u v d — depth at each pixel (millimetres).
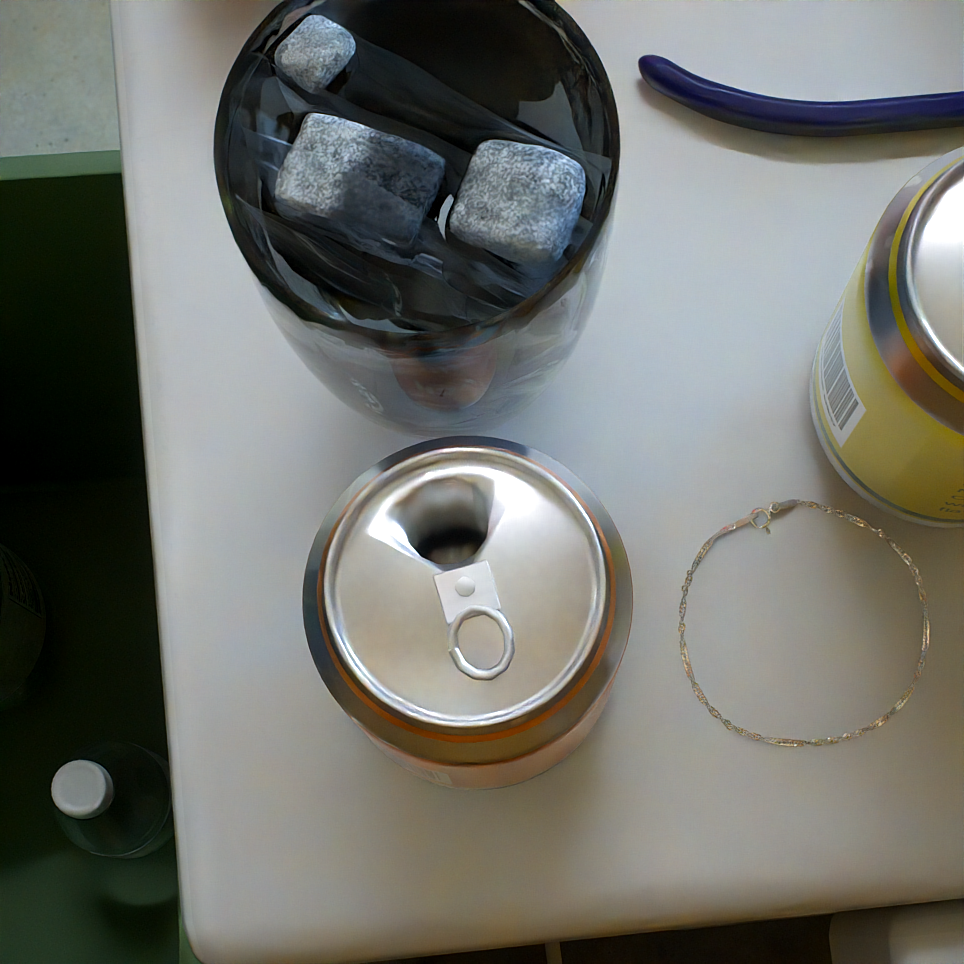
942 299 450
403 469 445
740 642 559
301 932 550
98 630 1416
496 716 437
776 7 589
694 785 553
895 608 559
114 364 1194
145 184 586
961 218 453
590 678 445
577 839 551
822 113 571
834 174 580
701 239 578
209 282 579
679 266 577
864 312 466
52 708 1407
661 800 552
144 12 593
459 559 545
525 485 446
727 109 573
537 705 435
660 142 583
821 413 541
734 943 1378
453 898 550
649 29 588
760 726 555
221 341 576
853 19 587
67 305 1094
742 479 566
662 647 559
